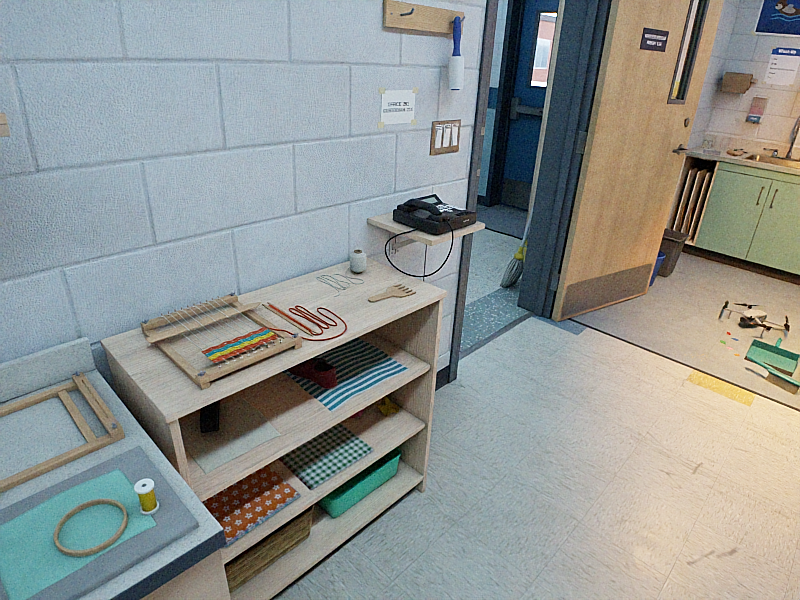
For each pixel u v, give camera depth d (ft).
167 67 3.392
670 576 4.926
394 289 4.618
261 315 4.086
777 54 12.513
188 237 3.950
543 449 6.563
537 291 9.923
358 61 4.555
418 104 5.312
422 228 4.965
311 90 4.300
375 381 4.723
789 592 4.764
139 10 3.142
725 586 4.828
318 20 4.113
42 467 2.689
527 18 14.870
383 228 5.191
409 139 5.396
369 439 5.085
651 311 10.473
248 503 4.225
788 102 12.664
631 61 7.973
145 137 3.447
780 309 10.894
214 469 3.626
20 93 2.841
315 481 4.518
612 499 5.831
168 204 3.731
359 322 4.064
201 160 3.803
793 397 7.846
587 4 7.691
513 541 5.259
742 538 5.360
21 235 3.087
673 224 14.158
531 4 14.654
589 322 9.885
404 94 5.105
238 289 4.463
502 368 8.261
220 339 3.719
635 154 8.988
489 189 16.945
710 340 9.451
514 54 15.332
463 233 5.118
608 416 7.243
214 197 3.986
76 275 3.414
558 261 9.405
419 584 4.768
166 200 3.709
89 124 3.163
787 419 7.322
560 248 9.298
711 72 12.838
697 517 5.618
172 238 3.844
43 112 2.954
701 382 8.140
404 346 5.237
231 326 3.901
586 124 8.286
